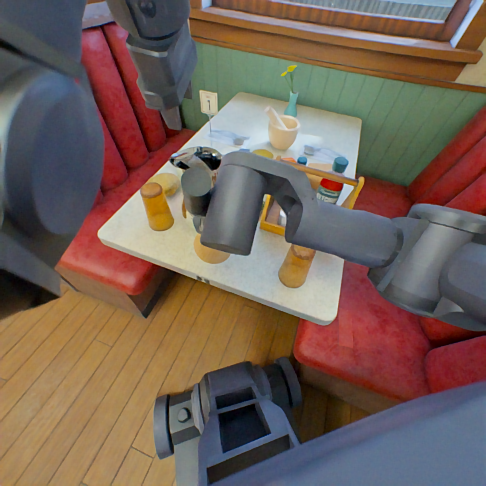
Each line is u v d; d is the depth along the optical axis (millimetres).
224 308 1350
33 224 99
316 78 1225
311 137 1094
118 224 707
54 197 105
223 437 462
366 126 1307
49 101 90
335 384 950
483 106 1044
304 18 1156
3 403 1037
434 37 1066
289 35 1102
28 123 84
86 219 1086
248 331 1281
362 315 890
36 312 1269
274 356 1212
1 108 80
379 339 839
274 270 646
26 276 95
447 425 64
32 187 90
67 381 1091
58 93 94
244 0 1186
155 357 1173
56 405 1039
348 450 62
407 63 1066
